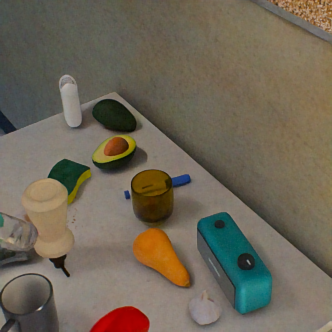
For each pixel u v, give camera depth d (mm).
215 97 1213
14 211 1267
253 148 1171
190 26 1191
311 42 936
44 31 1858
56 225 1060
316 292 1087
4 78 2418
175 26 1236
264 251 1160
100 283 1120
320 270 1123
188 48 1227
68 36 1718
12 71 2293
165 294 1096
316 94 970
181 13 1200
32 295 1049
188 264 1144
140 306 1079
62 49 1793
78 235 1210
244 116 1155
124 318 971
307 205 1100
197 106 1283
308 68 962
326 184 1034
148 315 1064
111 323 971
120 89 1568
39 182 1064
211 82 1205
